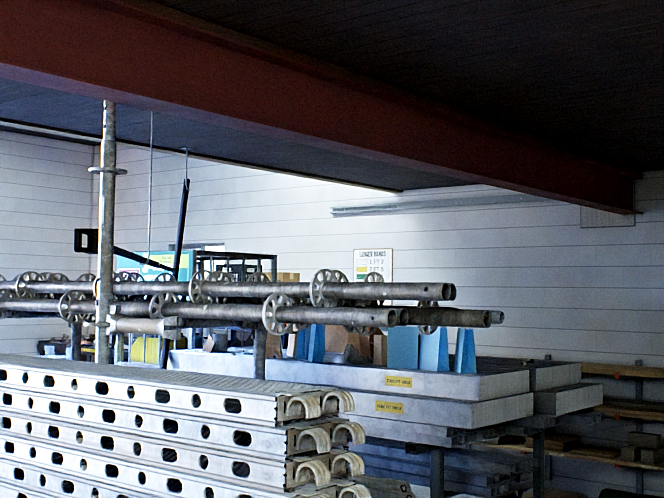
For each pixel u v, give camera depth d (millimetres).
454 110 4122
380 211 7657
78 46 2540
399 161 3873
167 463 2070
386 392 4126
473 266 7032
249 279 2928
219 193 8990
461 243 7115
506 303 6826
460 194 7145
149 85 2747
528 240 6734
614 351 6257
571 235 6511
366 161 5892
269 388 1972
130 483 2153
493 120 4431
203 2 2687
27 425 2703
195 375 2249
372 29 2938
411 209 7448
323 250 8053
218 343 5125
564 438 6219
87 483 2262
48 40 2462
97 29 2595
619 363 6229
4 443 2531
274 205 8481
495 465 4026
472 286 7028
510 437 6464
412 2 2661
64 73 2501
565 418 4541
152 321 2576
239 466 2113
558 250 6571
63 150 10105
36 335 9770
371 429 4041
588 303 6400
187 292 2731
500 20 2823
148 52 2747
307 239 8185
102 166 2763
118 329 2674
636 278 6183
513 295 6791
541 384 4304
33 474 2426
